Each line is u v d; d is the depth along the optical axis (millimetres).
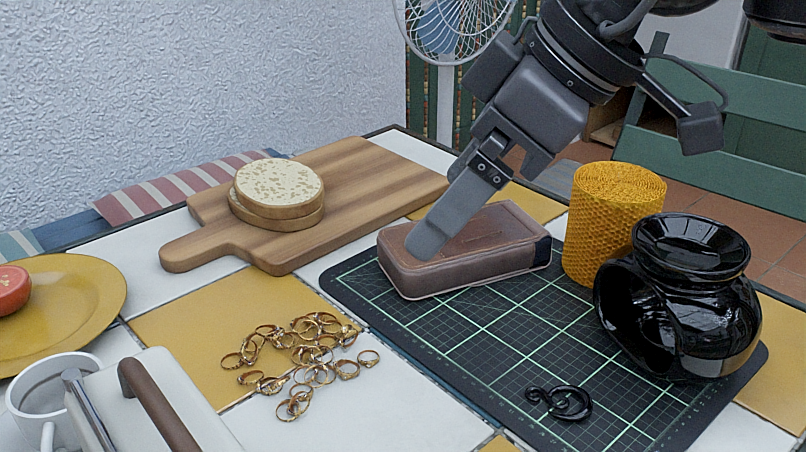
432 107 2264
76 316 614
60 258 673
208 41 1421
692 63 1011
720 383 541
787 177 934
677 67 1025
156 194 1233
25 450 484
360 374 555
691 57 2179
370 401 530
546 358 566
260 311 626
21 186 1278
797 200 927
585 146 2599
